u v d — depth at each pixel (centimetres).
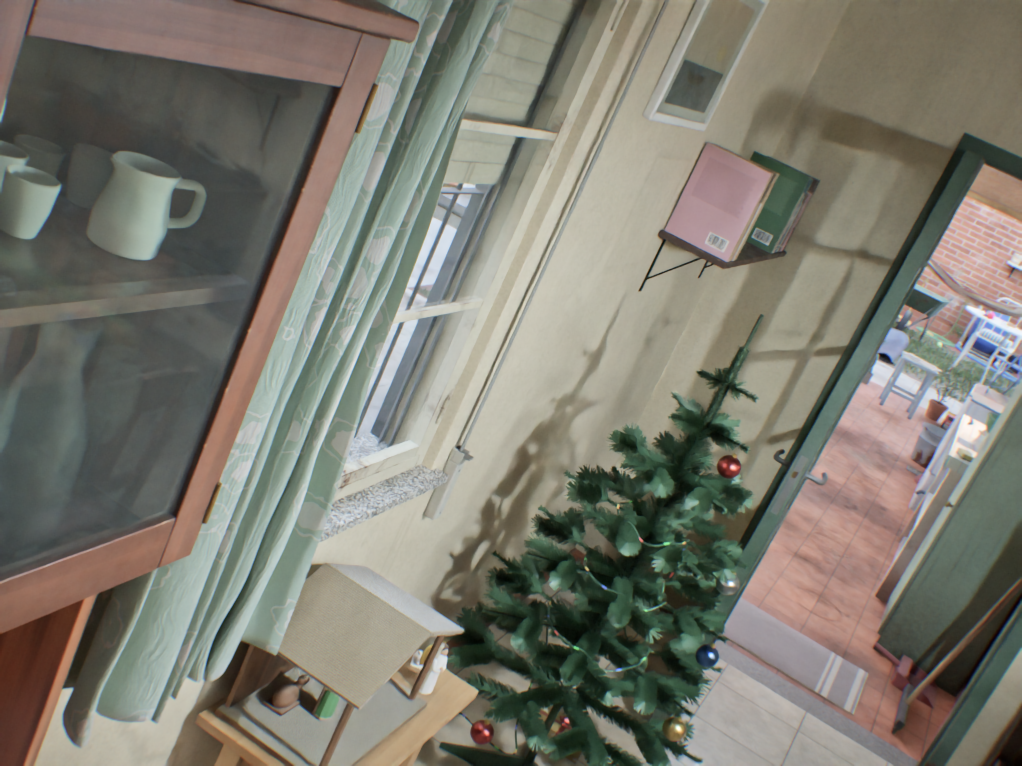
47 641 140.7
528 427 339.7
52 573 111.9
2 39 76.2
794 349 443.2
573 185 271.5
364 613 236.1
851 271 431.7
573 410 374.1
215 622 167.8
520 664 331.7
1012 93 404.0
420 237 163.2
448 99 147.7
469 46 145.9
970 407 735.0
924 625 530.9
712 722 422.7
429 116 148.3
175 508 127.1
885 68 418.4
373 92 117.5
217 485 130.9
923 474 839.6
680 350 459.9
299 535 178.8
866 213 427.1
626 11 253.5
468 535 342.2
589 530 484.2
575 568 309.5
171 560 130.7
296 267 122.3
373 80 117.0
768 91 384.4
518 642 305.7
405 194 151.2
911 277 337.9
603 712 328.1
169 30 89.0
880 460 853.2
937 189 416.2
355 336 157.3
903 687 512.8
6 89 78.5
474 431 299.2
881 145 422.2
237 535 160.6
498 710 303.7
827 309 436.7
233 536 153.5
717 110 343.7
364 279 154.3
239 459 148.1
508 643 414.2
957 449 587.9
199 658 169.4
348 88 113.9
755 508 456.6
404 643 232.7
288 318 142.5
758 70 360.6
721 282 450.4
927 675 530.3
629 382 422.5
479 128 221.8
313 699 247.8
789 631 518.8
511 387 307.2
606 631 330.7
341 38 108.8
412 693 260.3
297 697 242.3
